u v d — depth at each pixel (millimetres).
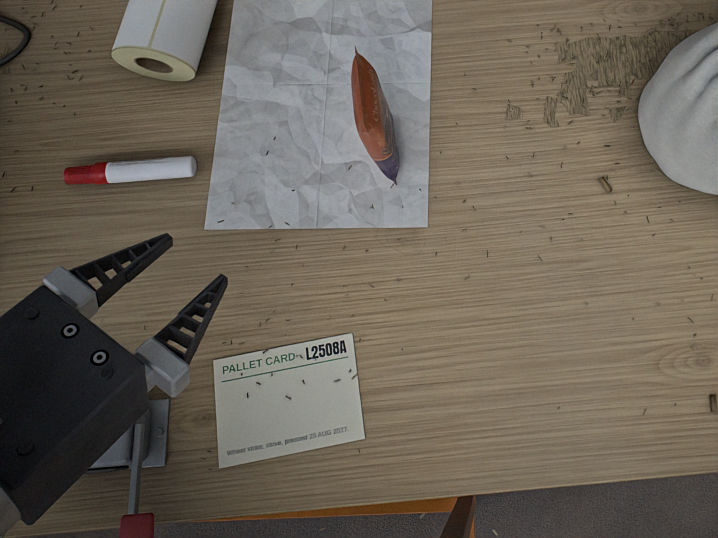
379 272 839
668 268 839
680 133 767
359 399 790
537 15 956
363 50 939
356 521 1526
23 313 390
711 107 717
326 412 785
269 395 792
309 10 960
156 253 453
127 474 766
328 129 901
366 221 860
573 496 1539
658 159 845
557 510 1530
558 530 1517
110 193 875
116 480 765
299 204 867
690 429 778
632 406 787
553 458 769
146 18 858
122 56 872
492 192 872
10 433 353
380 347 810
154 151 893
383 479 763
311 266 842
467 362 804
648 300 826
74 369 378
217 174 881
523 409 786
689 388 793
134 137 900
